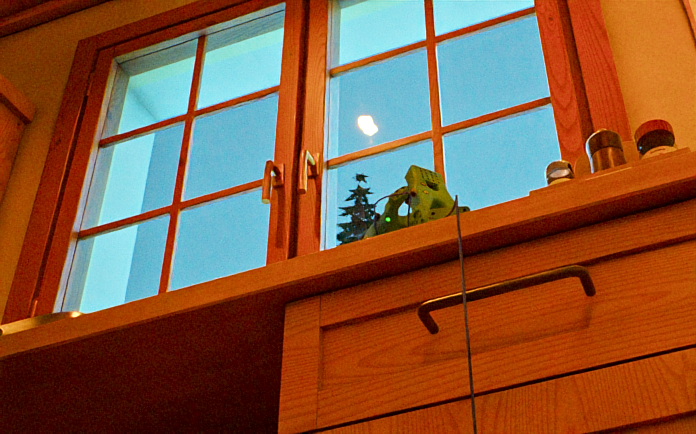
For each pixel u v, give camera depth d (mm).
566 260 855
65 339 962
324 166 1772
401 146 1759
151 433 1159
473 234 874
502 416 785
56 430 1127
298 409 853
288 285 913
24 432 1123
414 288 891
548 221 865
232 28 2157
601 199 849
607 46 1714
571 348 801
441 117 1774
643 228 848
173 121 2018
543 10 1816
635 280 829
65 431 1131
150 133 2035
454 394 812
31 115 2212
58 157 2049
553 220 864
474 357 827
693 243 832
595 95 1654
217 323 959
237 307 937
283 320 966
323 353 891
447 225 889
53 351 974
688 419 741
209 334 975
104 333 954
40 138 2165
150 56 2204
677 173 839
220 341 989
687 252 829
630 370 772
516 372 805
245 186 1828
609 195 849
